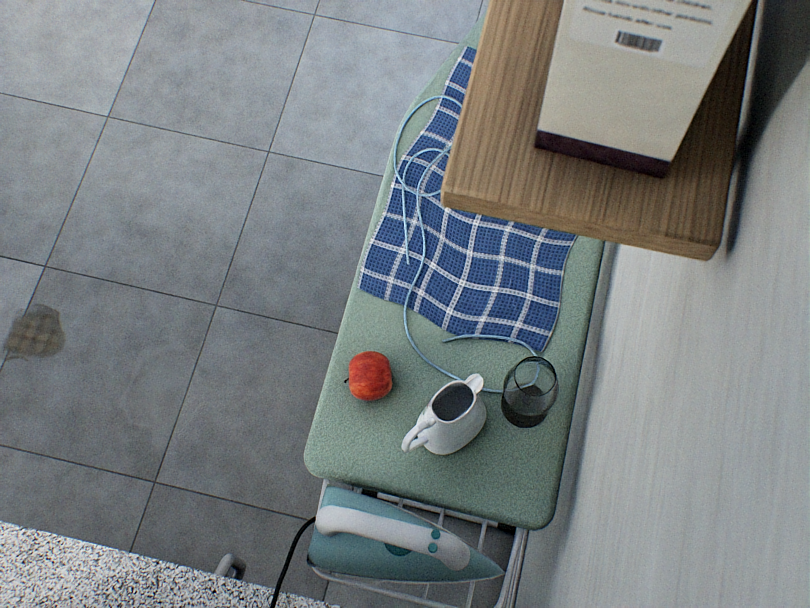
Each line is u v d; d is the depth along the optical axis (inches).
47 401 89.88
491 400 53.38
